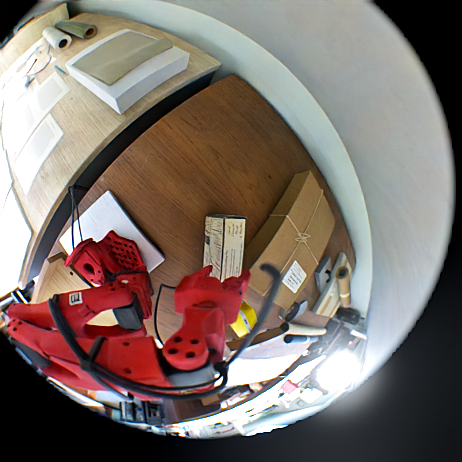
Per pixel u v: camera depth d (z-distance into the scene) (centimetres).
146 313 11.2
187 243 25.1
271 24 10.9
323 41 6.5
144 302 11.4
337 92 13.5
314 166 39.1
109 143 26.0
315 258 27.7
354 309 118.8
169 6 20.5
